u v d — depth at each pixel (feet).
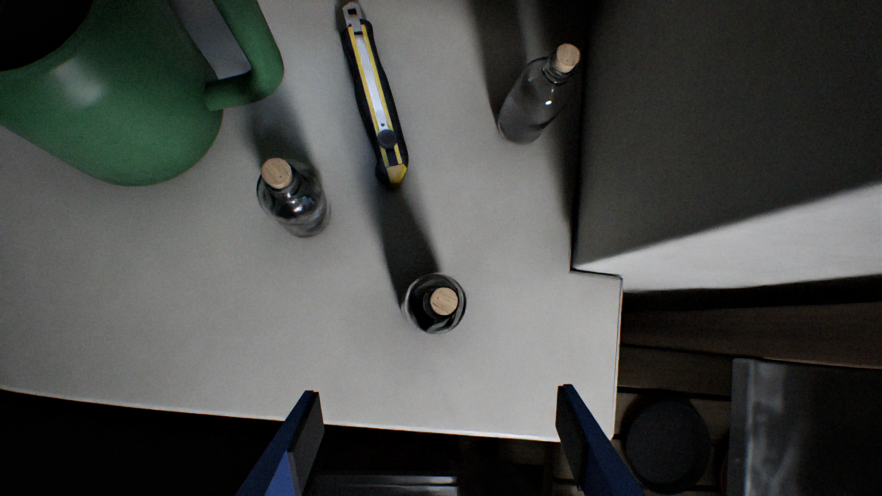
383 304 1.128
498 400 1.141
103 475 3.386
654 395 2.445
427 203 1.171
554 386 1.165
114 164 0.926
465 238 1.175
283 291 1.098
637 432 2.389
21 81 0.671
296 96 1.154
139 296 1.052
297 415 0.502
